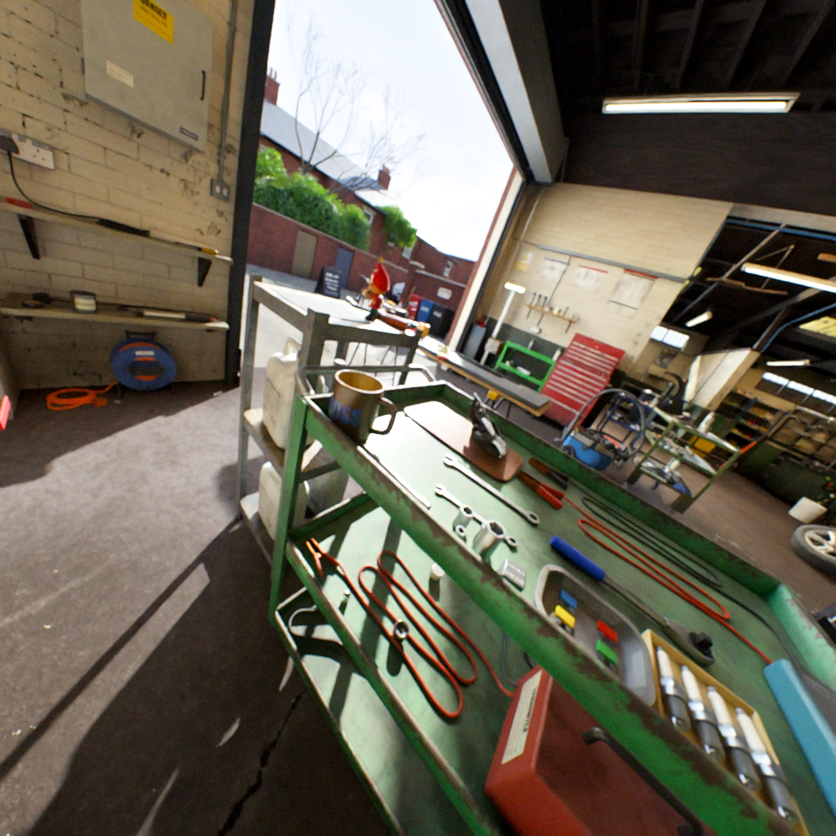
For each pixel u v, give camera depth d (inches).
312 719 24.08
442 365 180.82
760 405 258.54
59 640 22.07
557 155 119.74
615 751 11.11
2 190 34.04
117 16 31.78
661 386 309.06
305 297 28.02
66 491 33.36
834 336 181.08
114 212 43.69
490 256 150.94
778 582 15.46
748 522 120.45
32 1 28.62
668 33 81.84
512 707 15.83
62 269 42.18
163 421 51.46
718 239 154.79
